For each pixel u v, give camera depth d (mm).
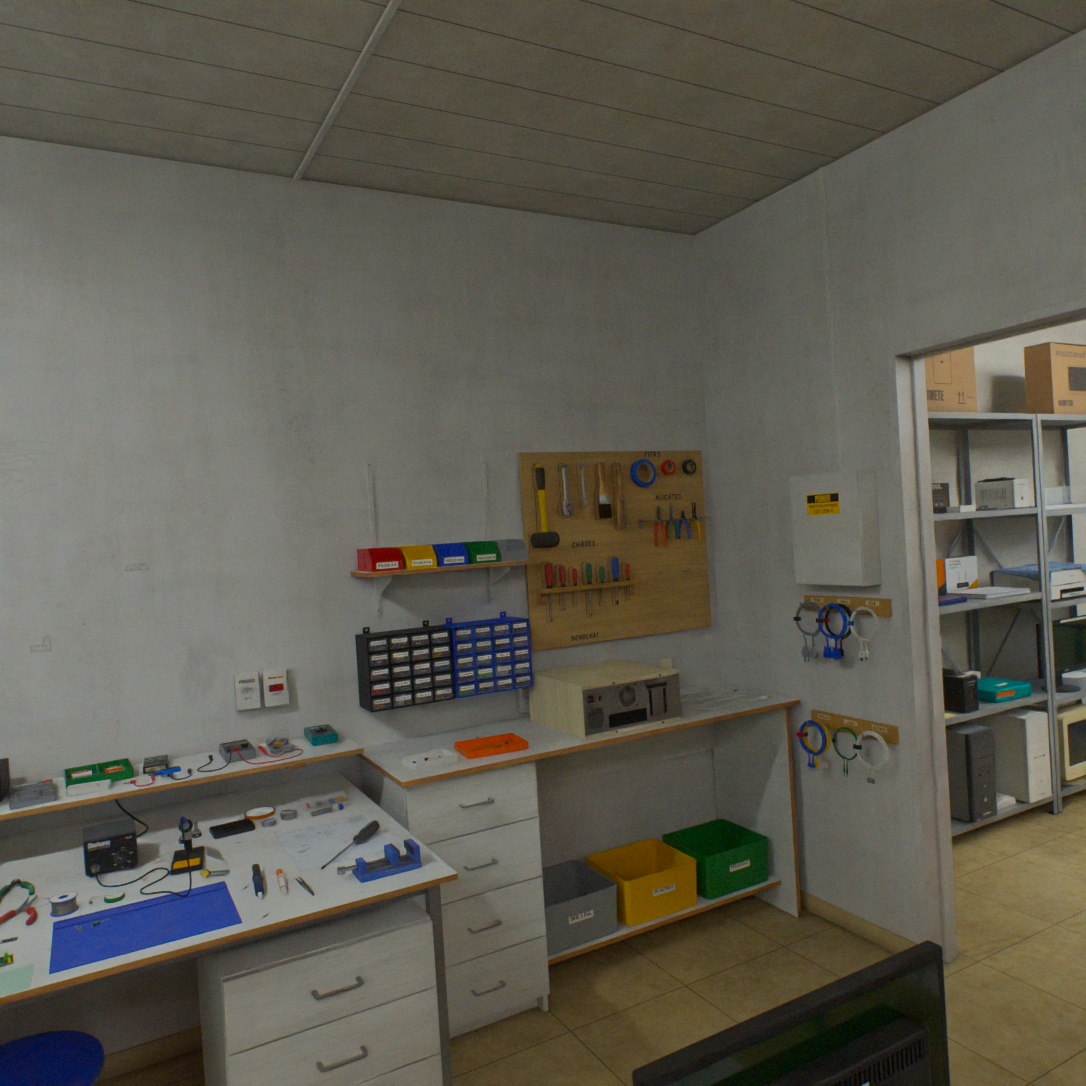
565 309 3332
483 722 3127
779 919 3240
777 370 3271
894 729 2872
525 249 3250
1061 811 4159
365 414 2933
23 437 2443
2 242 2427
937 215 2634
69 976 1572
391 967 1882
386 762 2677
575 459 3305
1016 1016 2539
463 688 2944
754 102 2512
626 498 3418
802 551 3088
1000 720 4113
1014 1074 2283
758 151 2851
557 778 3216
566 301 3334
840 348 2997
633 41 2155
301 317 2833
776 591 3349
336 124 2487
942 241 2624
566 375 3328
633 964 2976
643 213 3355
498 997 2620
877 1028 801
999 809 3979
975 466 4554
